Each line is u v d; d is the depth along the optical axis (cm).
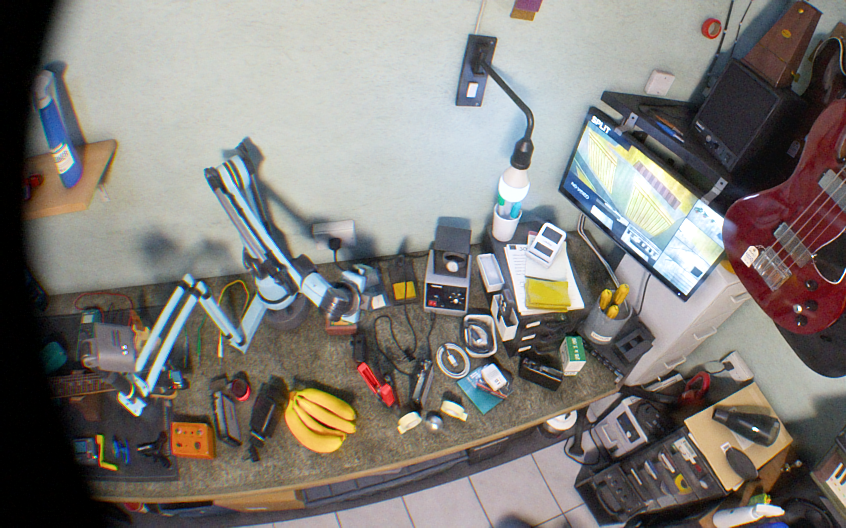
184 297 43.7
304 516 66.7
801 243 70.8
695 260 101.5
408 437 65.4
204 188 42.7
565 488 134.7
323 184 67.1
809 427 117.3
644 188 101.0
